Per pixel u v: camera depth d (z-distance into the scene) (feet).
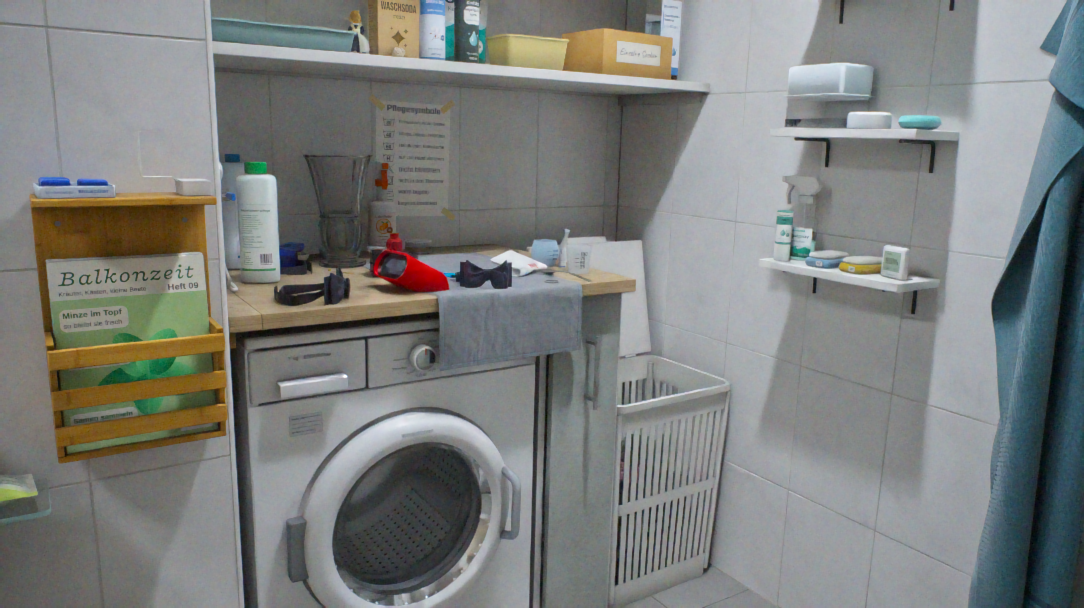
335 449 4.975
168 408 3.985
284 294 4.645
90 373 3.789
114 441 3.861
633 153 8.032
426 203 7.117
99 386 3.695
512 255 5.990
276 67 5.750
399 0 6.156
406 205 7.016
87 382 3.784
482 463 5.406
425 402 5.236
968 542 5.463
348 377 4.890
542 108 7.599
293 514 4.875
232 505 4.467
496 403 5.548
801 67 5.742
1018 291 4.965
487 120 7.302
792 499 6.723
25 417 3.829
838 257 5.786
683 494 7.035
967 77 5.180
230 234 5.693
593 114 7.936
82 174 3.769
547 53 6.210
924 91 5.430
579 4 7.608
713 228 7.201
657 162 7.746
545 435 6.164
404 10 6.194
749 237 6.855
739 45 6.752
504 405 5.589
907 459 5.792
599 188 8.149
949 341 5.445
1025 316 4.611
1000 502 4.753
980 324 5.257
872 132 5.240
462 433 5.261
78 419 3.773
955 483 5.503
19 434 3.828
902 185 5.628
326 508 4.823
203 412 3.991
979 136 5.150
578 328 5.622
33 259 3.726
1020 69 4.905
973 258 5.255
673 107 7.490
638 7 7.770
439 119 7.034
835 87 5.520
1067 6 4.635
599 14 7.753
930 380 5.587
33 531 3.940
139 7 3.769
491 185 7.453
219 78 6.000
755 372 6.939
